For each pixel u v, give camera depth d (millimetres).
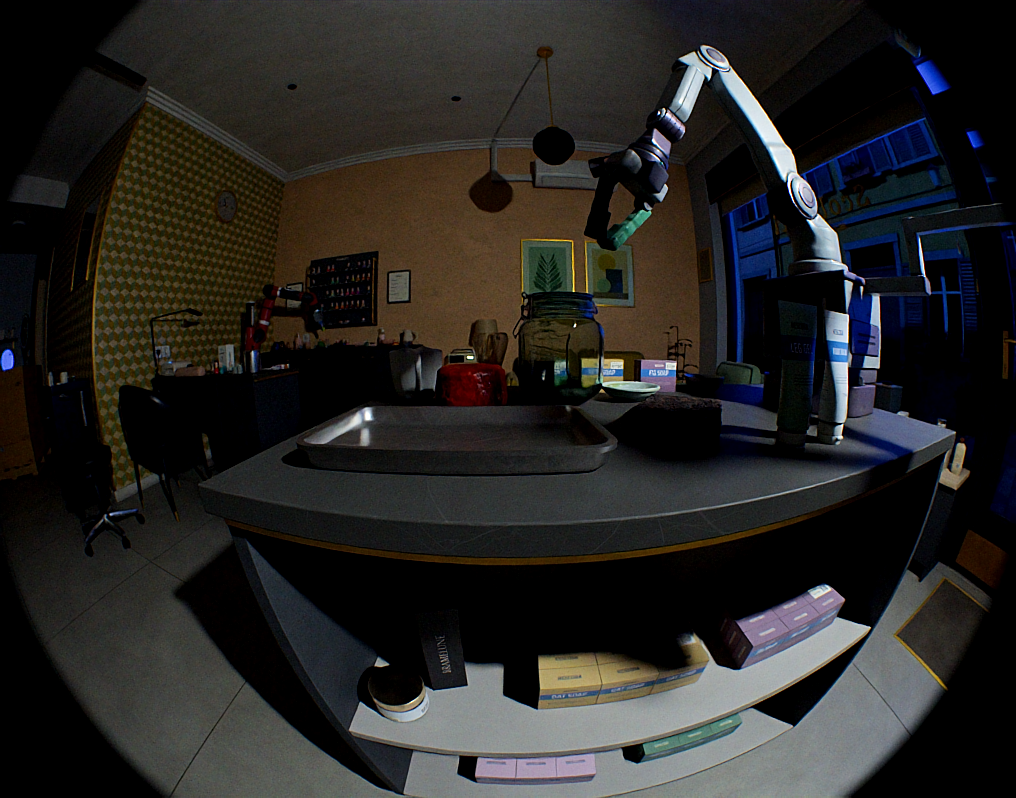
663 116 353
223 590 867
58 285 925
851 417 330
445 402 422
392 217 3090
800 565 475
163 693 287
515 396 582
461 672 347
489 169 3010
